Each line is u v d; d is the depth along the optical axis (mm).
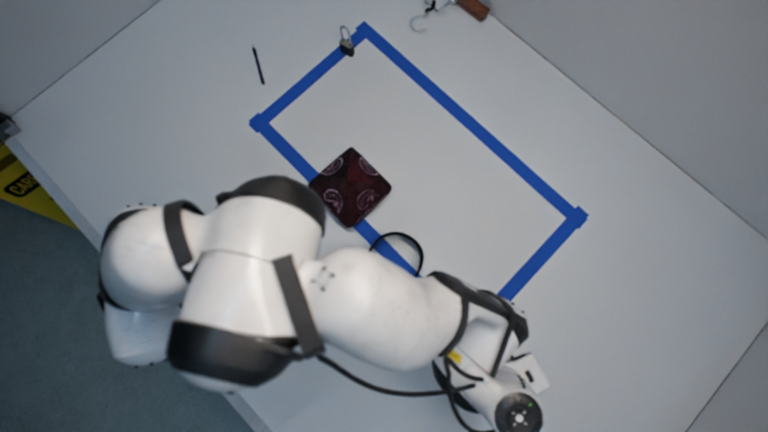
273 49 1020
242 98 991
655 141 949
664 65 790
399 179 947
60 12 894
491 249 911
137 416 1612
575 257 908
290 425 832
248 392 845
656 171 952
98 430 1600
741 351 865
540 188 942
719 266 904
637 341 869
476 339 530
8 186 1372
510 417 472
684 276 899
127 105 986
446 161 956
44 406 1619
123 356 485
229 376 274
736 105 743
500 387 490
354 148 963
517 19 987
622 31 803
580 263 905
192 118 979
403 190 941
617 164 955
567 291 891
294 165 953
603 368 857
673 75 792
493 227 922
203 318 278
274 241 313
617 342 868
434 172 950
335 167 861
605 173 950
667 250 911
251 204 329
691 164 921
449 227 922
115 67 1009
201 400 1625
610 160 957
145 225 316
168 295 332
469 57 1016
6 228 1776
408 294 335
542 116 982
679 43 736
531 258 907
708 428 796
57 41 934
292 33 1030
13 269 1737
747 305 885
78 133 970
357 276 302
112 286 337
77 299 1710
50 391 1631
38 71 951
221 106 986
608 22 811
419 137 969
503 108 986
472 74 1006
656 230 921
